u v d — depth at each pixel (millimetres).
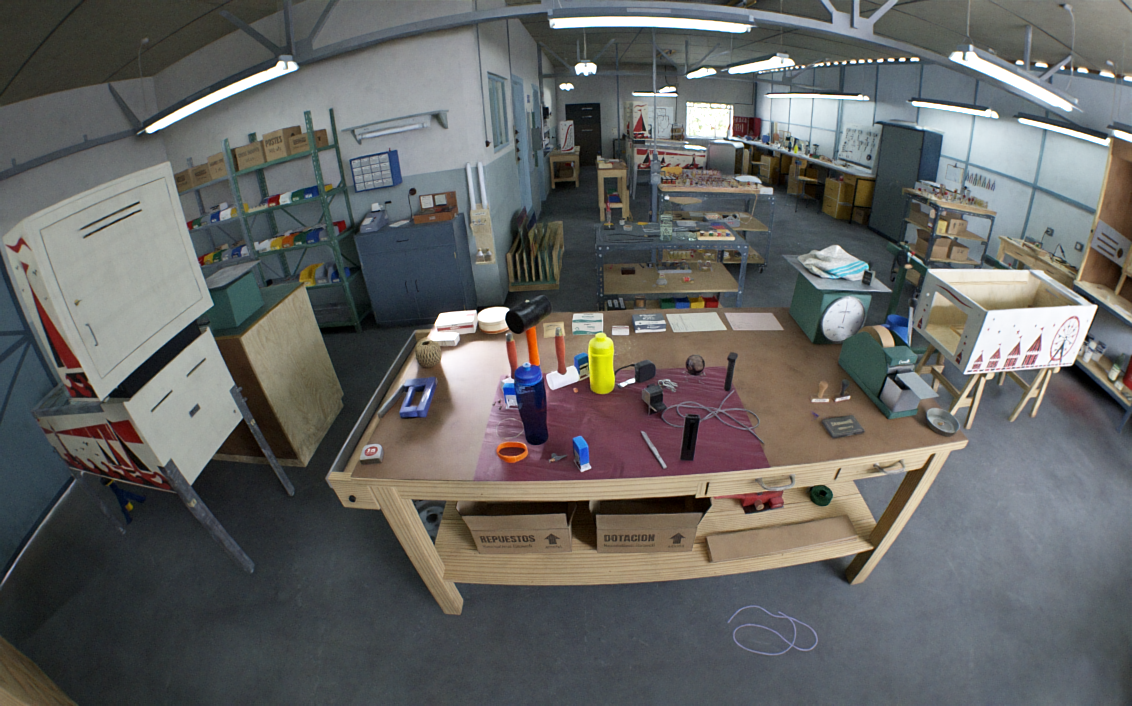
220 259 3107
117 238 919
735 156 8431
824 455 1024
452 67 2741
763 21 2117
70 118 1513
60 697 556
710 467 1022
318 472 2146
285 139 2650
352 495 1089
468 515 1293
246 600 1425
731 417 1168
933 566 1466
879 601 1394
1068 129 2076
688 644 1378
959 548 1506
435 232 3140
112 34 1171
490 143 3335
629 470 1029
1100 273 2209
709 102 10936
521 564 1427
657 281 2913
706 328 1609
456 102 2897
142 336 1076
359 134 2822
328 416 2455
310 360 2287
